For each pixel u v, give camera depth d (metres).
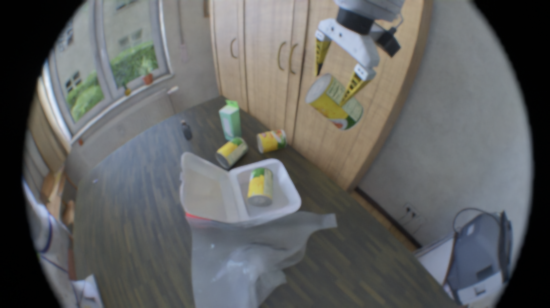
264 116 0.926
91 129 0.716
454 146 0.513
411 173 0.861
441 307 0.183
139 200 0.455
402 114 0.749
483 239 0.175
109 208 0.401
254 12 0.505
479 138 0.330
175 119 0.810
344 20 0.124
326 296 0.317
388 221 1.183
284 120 0.789
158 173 0.546
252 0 0.458
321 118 0.606
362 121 0.468
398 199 1.035
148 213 0.429
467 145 0.425
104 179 0.489
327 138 0.636
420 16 0.130
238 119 0.624
